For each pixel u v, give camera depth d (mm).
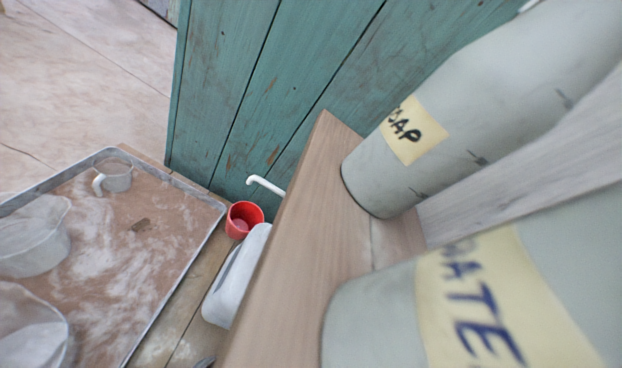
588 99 178
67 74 1474
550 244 51
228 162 631
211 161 645
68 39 1653
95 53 1720
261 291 101
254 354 85
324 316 111
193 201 611
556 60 104
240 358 81
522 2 289
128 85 1716
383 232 193
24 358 316
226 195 747
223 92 481
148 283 447
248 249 386
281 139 532
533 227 59
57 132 1226
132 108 1608
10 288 346
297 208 148
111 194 505
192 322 452
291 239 129
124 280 429
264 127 519
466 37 326
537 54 106
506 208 186
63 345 342
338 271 135
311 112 466
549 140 186
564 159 169
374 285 94
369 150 180
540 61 106
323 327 103
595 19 97
